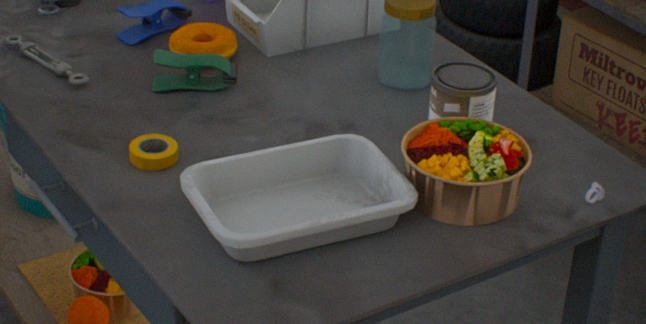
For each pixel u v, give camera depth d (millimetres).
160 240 1597
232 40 1991
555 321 2847
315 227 1551
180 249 1582
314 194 1693
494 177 1623
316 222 1554
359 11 2062
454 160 1640
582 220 1667
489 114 1776
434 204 1644
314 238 1581
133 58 1999
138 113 1857
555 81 3390
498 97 1937
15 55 1996
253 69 1982
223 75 1904
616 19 3286
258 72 1974
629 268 3023
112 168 1731
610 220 1677
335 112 1880
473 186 1612
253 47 2044
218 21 2118
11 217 2722
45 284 2525
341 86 1946
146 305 1666
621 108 3225
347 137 1723
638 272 3011
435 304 2886
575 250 1812
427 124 1730
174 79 1922
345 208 1668
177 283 1525
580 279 1818
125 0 2176
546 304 2898
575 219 1669
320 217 1649
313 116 1868
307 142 1708
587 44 3260
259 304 1498
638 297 2928
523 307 2886
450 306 2882
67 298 2491
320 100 1908
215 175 1661
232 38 1994
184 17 2082
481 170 1623
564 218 1670
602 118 3291
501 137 1702
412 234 1628
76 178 1707
